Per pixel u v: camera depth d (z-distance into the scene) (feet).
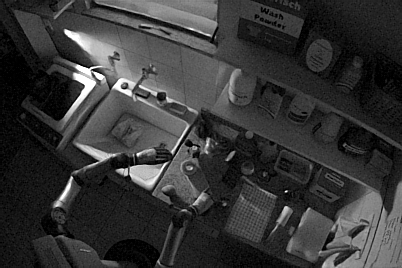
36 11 3.909
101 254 6.888
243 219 4.636
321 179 4.456
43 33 5.656
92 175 4.169
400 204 2.572
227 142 5.113
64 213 3.534
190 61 4.312
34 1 3.820
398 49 2.226
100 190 7.706
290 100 3.826
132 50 4.825
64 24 5.100
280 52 2.749
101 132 6.087
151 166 5.866
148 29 4.012
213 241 7.155
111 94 5.806
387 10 1.956
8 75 8.820
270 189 4.885
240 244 6.853
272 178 4.975
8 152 8.138
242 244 6.853
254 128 3.623
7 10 4.976
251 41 2.807
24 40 6.154
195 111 5.565
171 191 4.667
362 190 3.945
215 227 4.586
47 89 5.448
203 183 4.624
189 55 4.189
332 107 2.487
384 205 2.989
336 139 3.568
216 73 4.260
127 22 4.099
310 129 3.629
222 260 6.928
